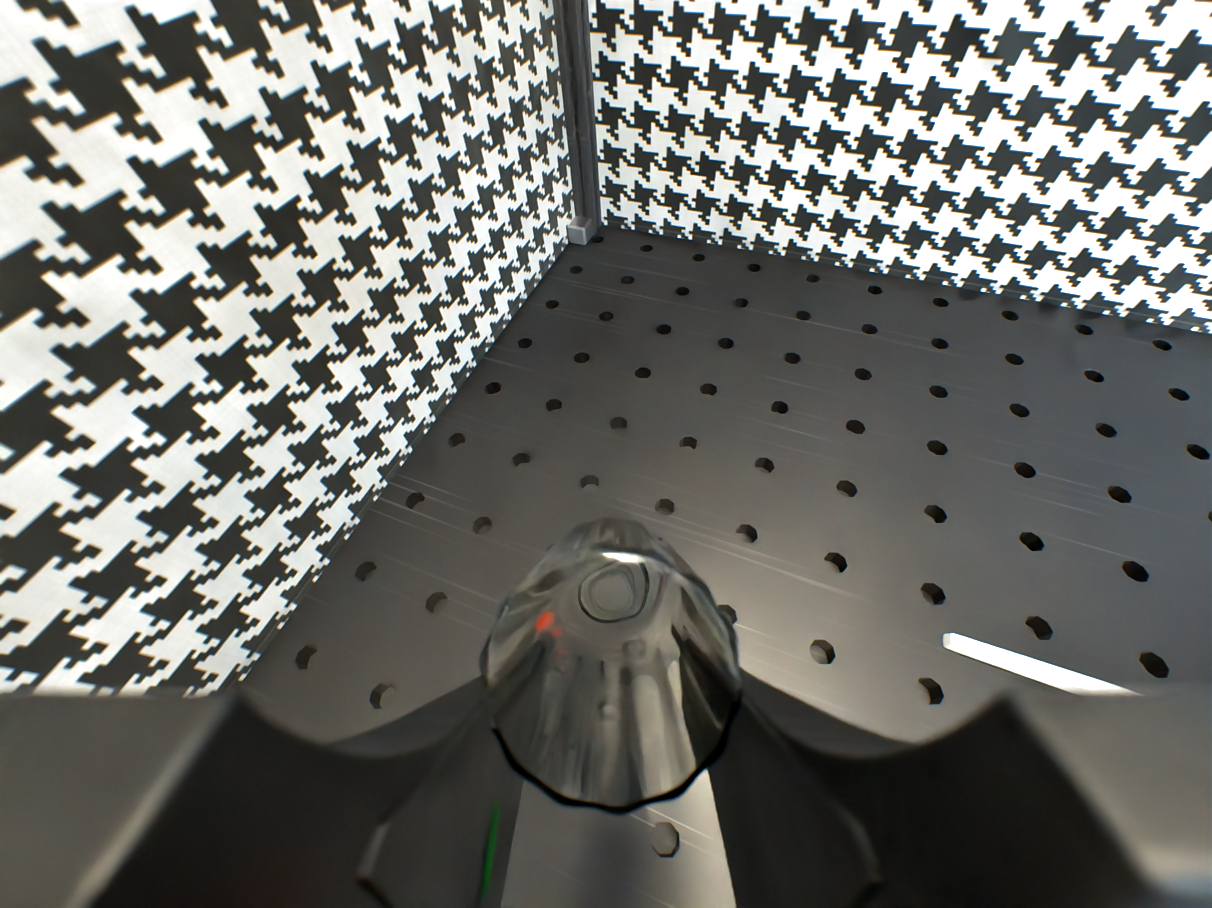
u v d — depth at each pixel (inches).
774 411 13.84
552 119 14.99
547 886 7.88
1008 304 15.16
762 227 16.73
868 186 14.51
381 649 10.22
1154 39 10.16
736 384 13.89
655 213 17.84
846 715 9.03
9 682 6.38
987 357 13.94
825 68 12.73
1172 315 14.01
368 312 10.42
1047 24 10.61
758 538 11.17
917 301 15.48
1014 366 13.69
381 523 11.97
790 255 17.13
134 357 6.72
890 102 12.76
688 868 7.91
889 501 11.50
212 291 7.42
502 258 14.62
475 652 10.08
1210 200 11.78
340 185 8.94
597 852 8.10
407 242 10.89
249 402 8.49
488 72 11.73
